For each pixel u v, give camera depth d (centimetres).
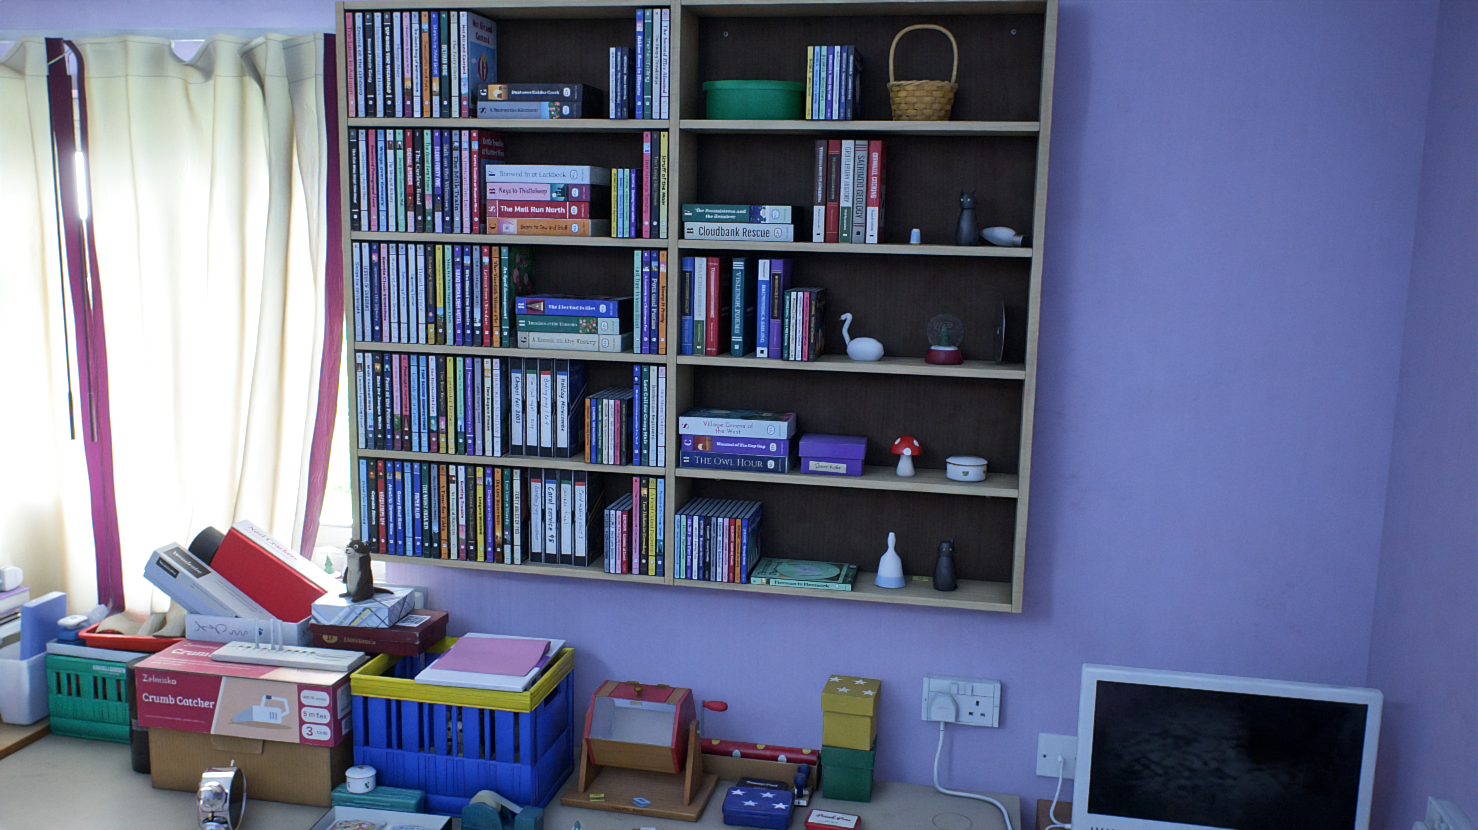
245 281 249.3
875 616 242.3
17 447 265.5
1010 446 231.3
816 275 233.5
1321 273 216.4
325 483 252.5
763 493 242.3
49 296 254.6
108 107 245.2
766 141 231.5
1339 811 199.9
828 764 232.2
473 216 230.8
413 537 244.2
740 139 232.4
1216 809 203.8
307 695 220.8
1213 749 202.4
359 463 244.2
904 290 230.7
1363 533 221.8
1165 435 226.0
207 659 230.1
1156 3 214.9
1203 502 226.5
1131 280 222.9
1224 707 201.0
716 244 222.4
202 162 248.1
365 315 238.2
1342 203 214.0
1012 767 241.5
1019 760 241.0
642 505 233.0
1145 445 226.9
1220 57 214.2
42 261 256.1
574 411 239.1
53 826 217.5
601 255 241.3
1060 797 240.5
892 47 217.3
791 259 231.6
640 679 254.4
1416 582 202.3
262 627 237.5
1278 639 227.6
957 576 237.2
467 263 232.5
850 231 219.5
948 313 229.7
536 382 236.2
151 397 250.8
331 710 220.3
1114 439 227.9
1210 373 222.7
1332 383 218.9
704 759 240.5
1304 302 217.7
